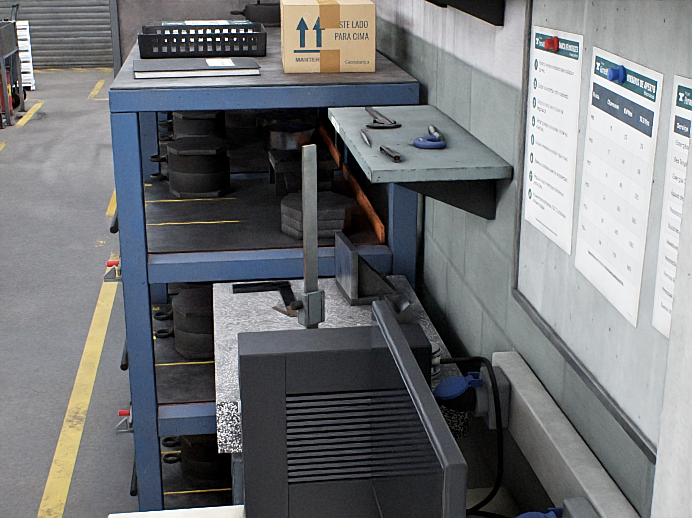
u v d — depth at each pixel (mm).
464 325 2110
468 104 2000
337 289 2322
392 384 1365
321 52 2454
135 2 3880
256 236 2582
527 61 1563
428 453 1143
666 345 1125
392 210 2430
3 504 3182
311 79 2366
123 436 3604
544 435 1462
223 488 2960
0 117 9112
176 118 3504
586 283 1362
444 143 1843
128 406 3829
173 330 2906
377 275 2226
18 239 5886
